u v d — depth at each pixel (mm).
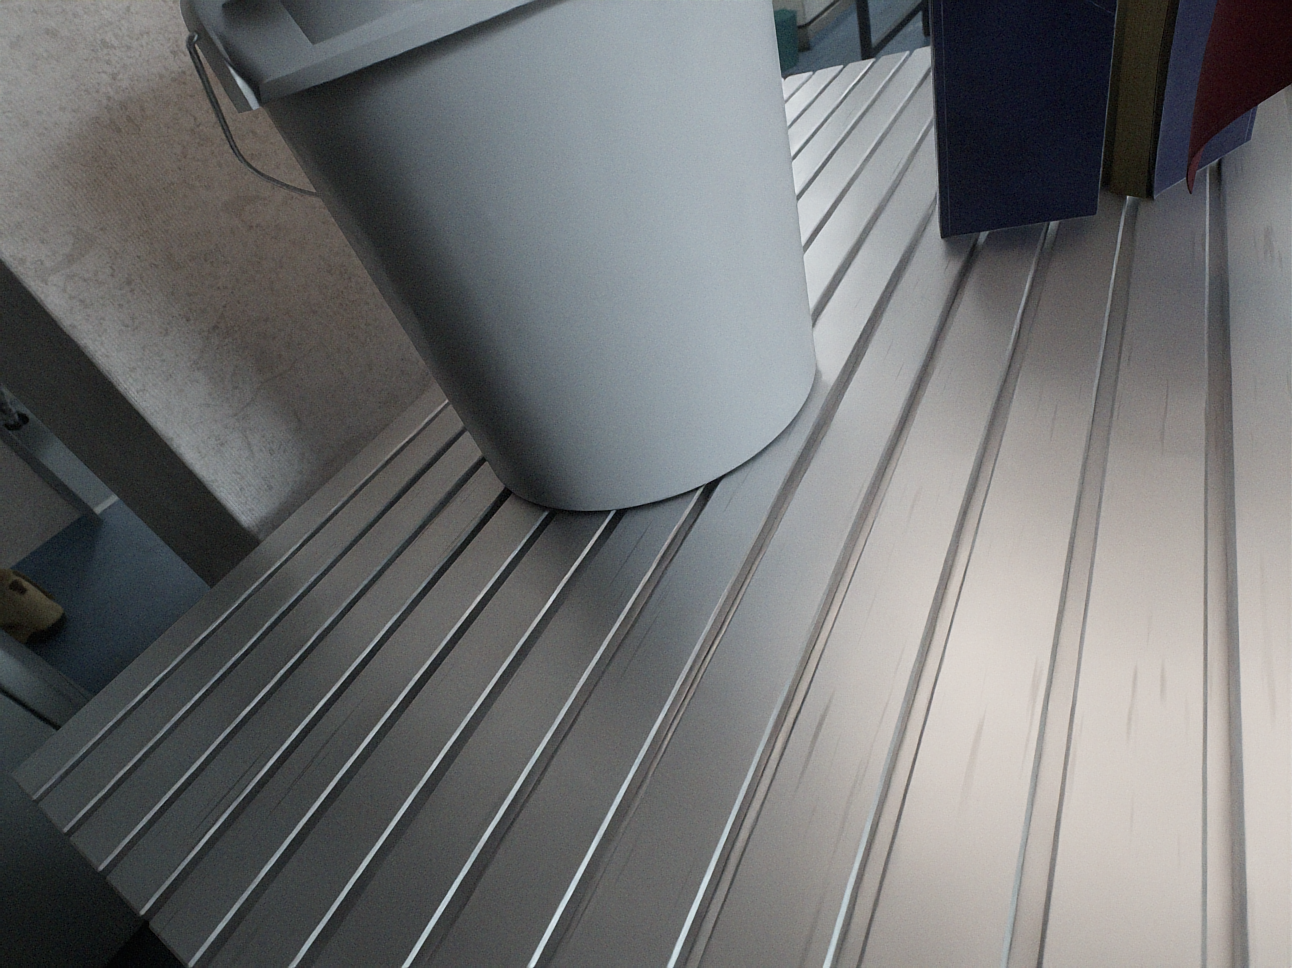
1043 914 238
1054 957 220
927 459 399
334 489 585
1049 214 549
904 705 296
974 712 284
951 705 289
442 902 293
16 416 3951
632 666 354
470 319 367
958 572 351
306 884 319
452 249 338
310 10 276
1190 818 236
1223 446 358
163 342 609
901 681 304
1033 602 313
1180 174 535
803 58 4853
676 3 295
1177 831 234
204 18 291
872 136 820
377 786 347
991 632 308
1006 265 525
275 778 371
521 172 309
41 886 1146
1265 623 275
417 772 346
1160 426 365
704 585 380
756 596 363
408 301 383
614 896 274
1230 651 279
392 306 410
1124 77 506
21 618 2145
